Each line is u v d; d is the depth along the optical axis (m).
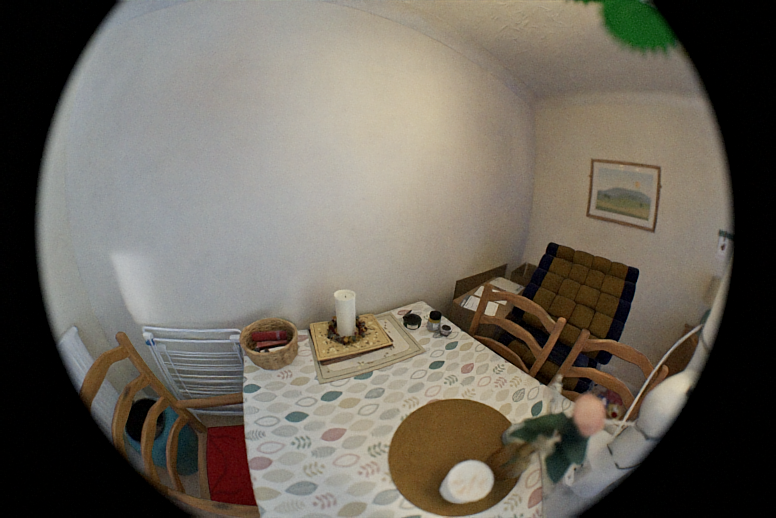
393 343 0.717
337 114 0.697
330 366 0.572
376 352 0.663
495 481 0.159
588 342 0.365
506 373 0.516
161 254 0.467
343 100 0.692
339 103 0.688
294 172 0.678
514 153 1.280
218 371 0.631
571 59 0.609
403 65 0.760
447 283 1.186
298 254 0.747
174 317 0.511
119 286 0.342
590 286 0.591
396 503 0.146
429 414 0.401
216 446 0.261
